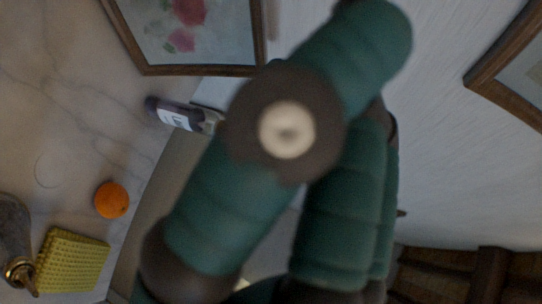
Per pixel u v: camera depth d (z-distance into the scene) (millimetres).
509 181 335
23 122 146
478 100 226
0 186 129
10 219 125
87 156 249
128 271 509
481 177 386
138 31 232
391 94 311
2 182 131
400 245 2484
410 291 1914
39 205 184
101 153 273
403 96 302
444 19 161
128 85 282
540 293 505
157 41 245
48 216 199
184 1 193
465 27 154
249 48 249
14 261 102
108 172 296
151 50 262
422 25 183
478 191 449
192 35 237
